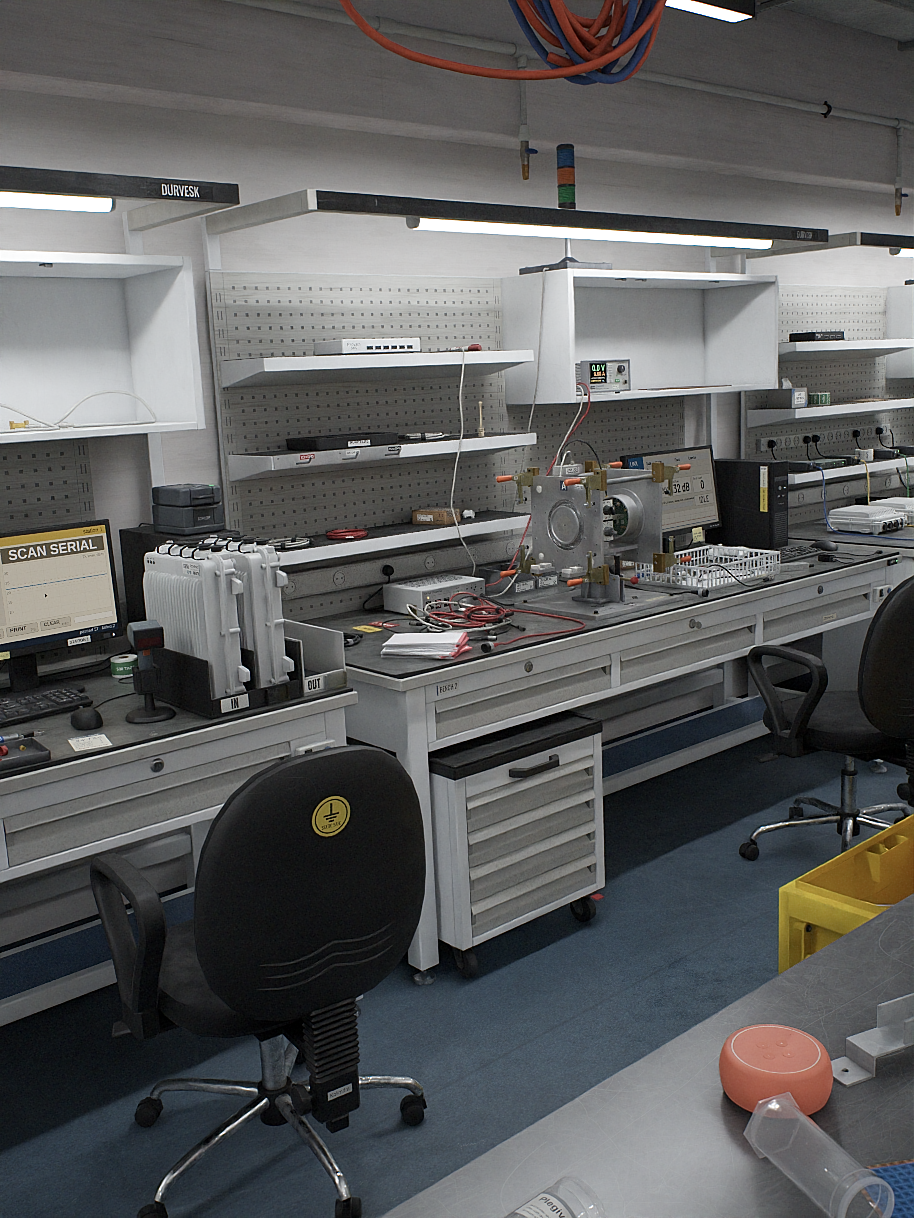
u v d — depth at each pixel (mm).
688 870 3807
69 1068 2852
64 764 2416
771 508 4647
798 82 4941
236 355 3482
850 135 5227
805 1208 1039
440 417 4010
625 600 3732
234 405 3497
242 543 2723
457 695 3124
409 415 3923
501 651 3191
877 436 5824
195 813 2644
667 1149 1126
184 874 3634
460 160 4018
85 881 3289
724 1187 1071
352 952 2173
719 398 5076
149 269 3043
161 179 2732
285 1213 2317
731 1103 1192
